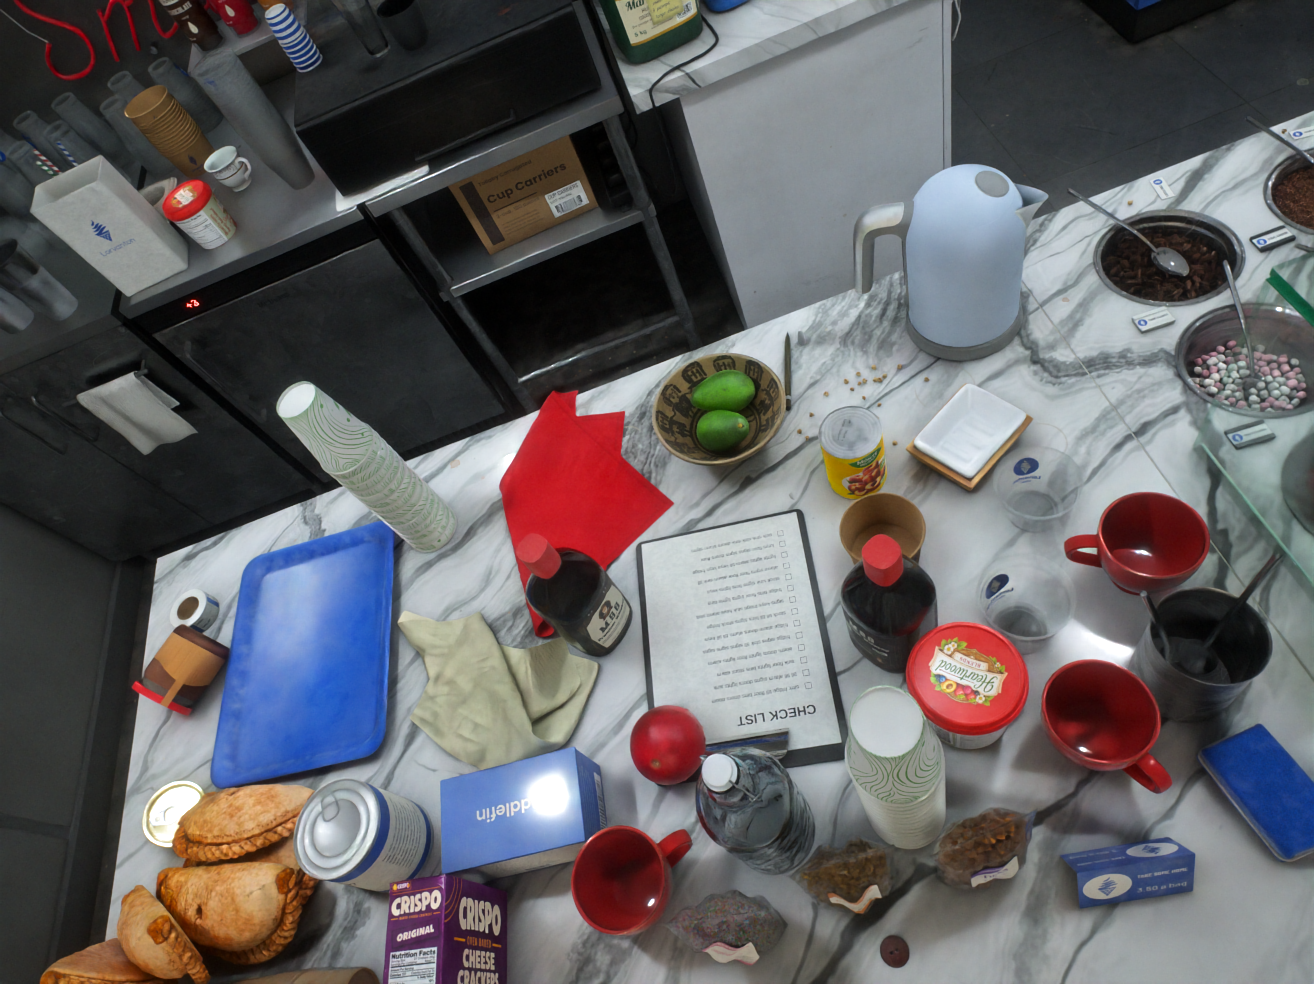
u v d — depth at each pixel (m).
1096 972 0.778
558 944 0.925
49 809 2.134
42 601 2.328
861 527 1.058
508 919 0.953
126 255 1.843
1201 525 0.865
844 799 0.916
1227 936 0.765
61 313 1.936
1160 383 1.056
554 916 0.941
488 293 2.799
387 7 1.710
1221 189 1.178
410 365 2.238
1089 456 1.034
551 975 0.911
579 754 0.953
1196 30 2.590
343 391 2.258
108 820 2.268
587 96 1.795
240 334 2.036
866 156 1.975
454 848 0.921
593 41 1.902
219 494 2.467
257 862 0.998
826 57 1.755
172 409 2.172
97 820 2.238
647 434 1.250
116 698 2.435
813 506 1.110
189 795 1.149
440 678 1.124
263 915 0.964
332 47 1.848
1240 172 1.183
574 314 2.744
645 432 1.253
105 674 2.428
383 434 2.424
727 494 1.157
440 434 2.478
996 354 1.147
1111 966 0.777
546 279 2.872
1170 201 1.192
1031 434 1.071
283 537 1.359
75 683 2.336
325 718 1.158
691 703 1.016
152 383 2.066
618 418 1.281
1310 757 0.815
